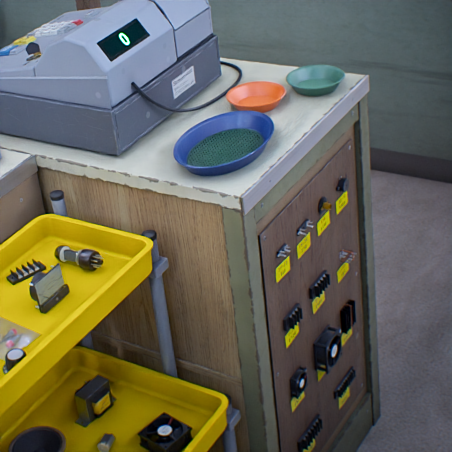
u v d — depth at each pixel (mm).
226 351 1656
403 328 2365
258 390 1634
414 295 2470
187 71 1764
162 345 1656
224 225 1518
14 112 1737
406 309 2426
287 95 1759
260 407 1650
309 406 1822
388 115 2928
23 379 1335
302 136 1616
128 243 1575
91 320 1442
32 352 1344
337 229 1803
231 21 3104
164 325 1637
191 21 1759
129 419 1653
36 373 1357
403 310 2425
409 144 2929
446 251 2612
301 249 1689
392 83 2874
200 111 1754
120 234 1578
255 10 3035
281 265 1636
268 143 1611
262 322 1596
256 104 1740
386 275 2559
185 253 1611
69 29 1845
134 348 1786
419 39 2766
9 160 1694
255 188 1499
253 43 3092
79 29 1626
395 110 2907
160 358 1756
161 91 1708
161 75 1703
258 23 3050
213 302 1623
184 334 1698
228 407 1638
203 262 1596
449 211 2776
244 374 1637
